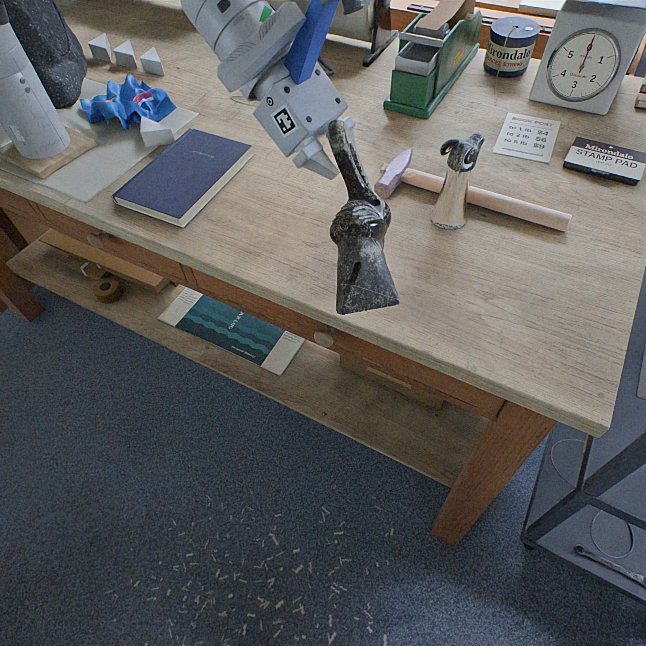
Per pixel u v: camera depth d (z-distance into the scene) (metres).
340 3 1.044
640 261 0.714
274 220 0.795
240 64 0.415
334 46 1.155
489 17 1.252
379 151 0.900
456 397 0.752
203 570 1.285
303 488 1.404
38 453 1.497
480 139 0.682
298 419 1.535
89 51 1.171
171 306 1.542
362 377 1.370
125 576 1.284
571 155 0.848
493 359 0.622
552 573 1.258
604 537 1.181
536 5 1.254
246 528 1.344
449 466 1.209
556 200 0.801
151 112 0.994
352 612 1.218
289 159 0.894
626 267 0.708
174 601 1.245
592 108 0.941
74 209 0.828
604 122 0.929
